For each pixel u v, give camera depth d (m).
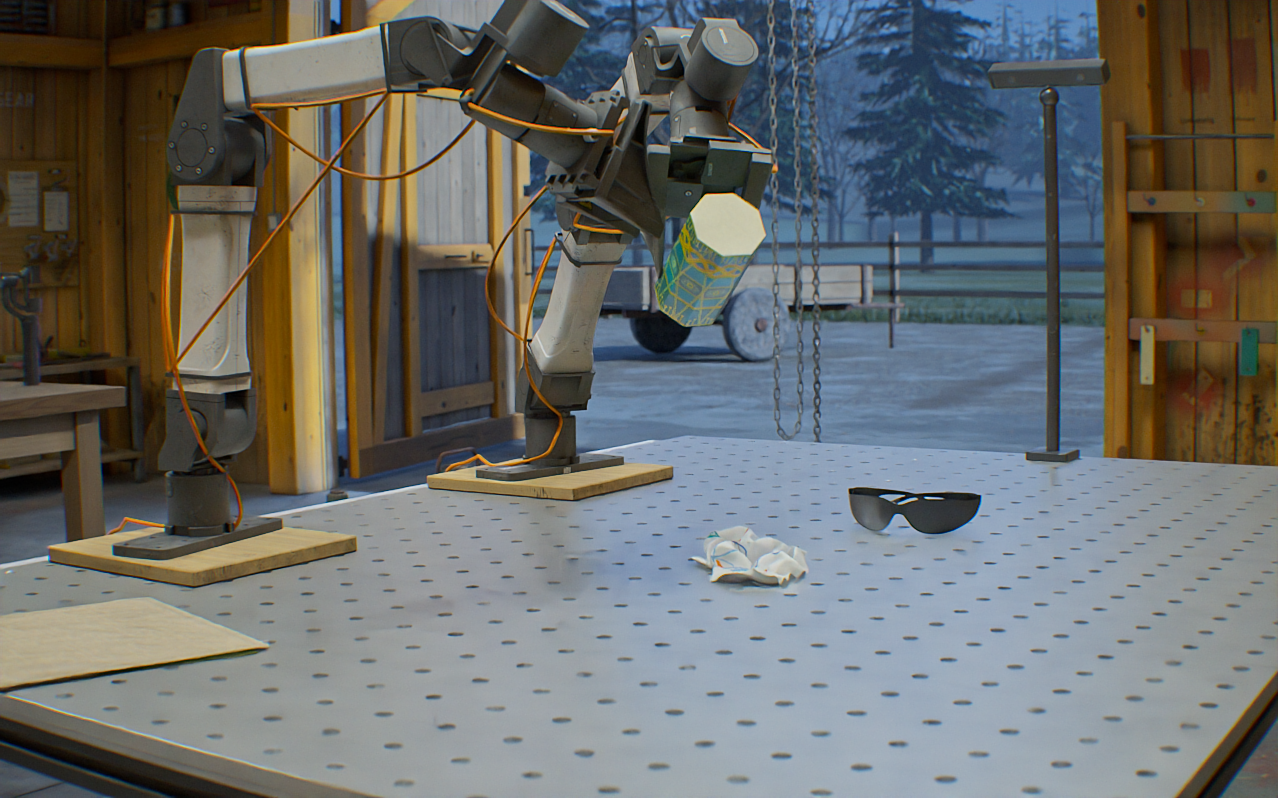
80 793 3.250
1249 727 0.998
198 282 1.529
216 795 0.967
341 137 7.713
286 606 1.363
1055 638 1.198
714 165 1.559
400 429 8.282
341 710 1.047
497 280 9.116
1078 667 1.111
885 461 2.227
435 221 8.551
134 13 8.122
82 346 8.054
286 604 1.371
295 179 7.410
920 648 1.186
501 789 0.888
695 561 1.528
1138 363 5.370
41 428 3.589
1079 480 2.005
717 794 0.875
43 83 7.896
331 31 7.639
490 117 1.403
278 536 1.613
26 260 7.859
